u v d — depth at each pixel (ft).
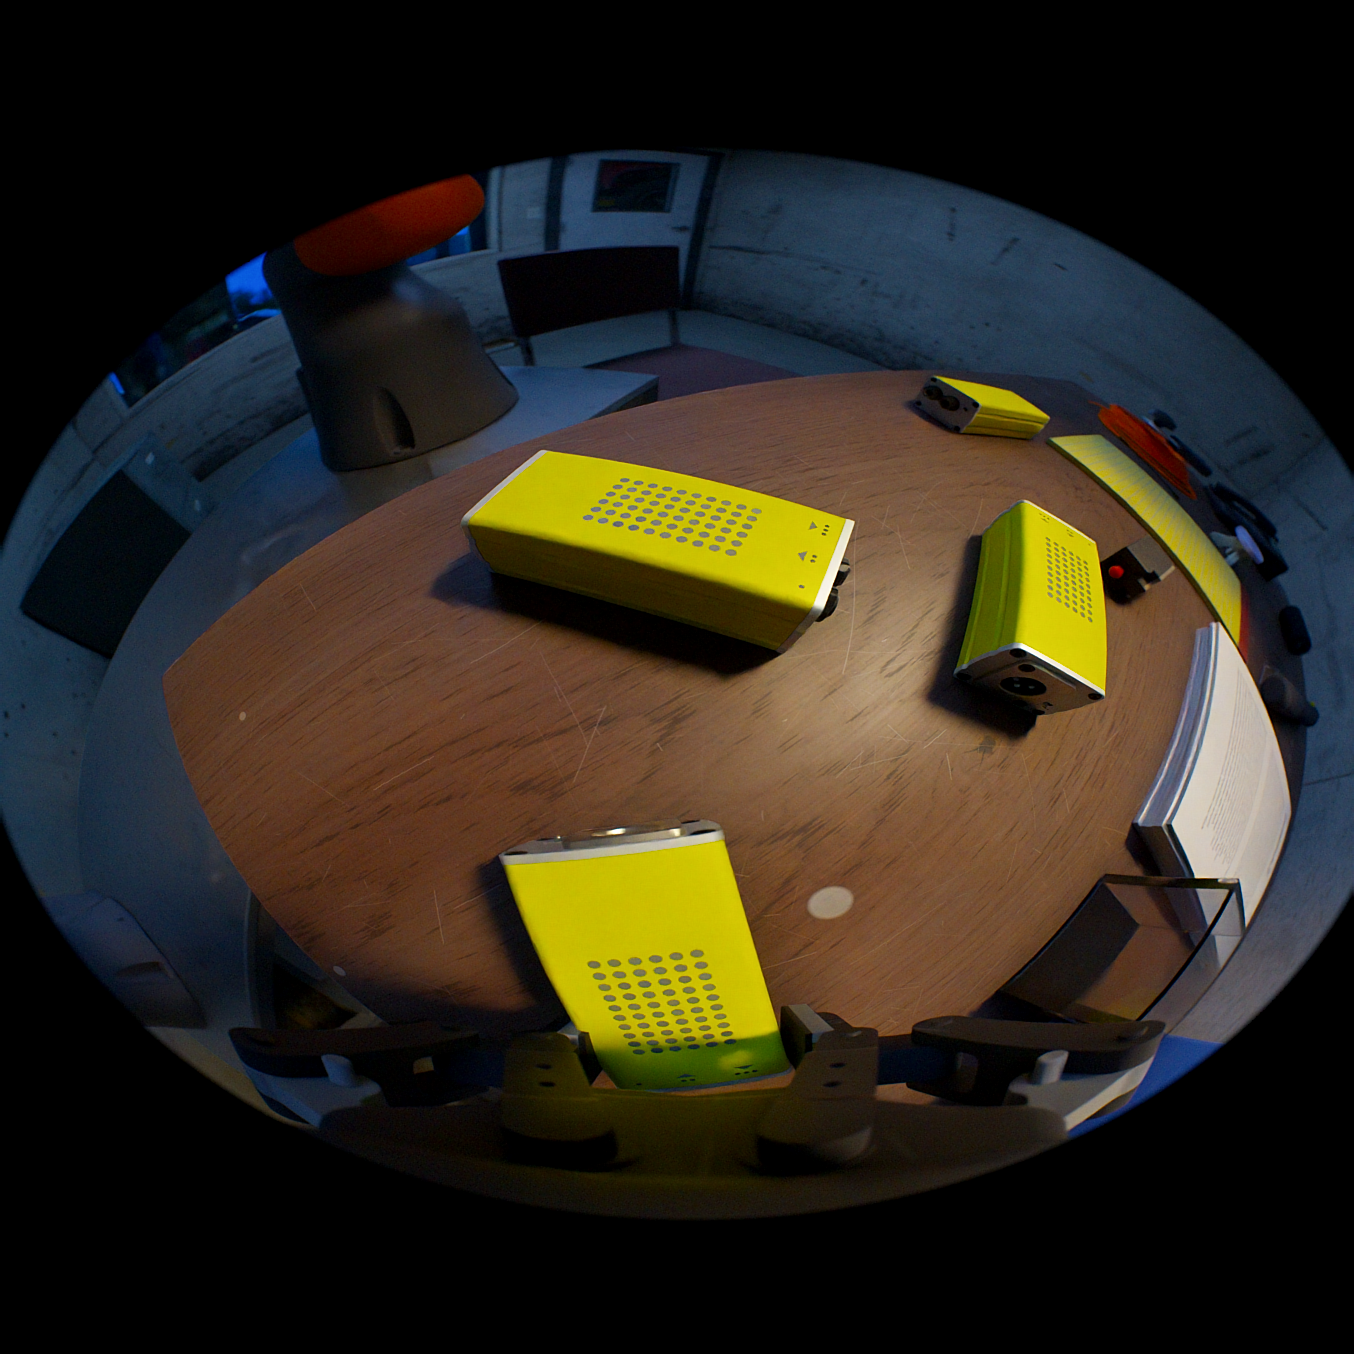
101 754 0.578
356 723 0.402
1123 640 0.546
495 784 0.399
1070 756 0.461
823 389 0.708
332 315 0.397
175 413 1.696
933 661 0.486
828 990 0.343
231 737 0.371
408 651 0.436
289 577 0.454
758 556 0.369
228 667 0.401
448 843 0.372
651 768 0.419
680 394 1.899
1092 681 0.365
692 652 0.462
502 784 0.400
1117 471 0.789
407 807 0.380
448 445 1.094
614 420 0.598
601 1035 0.218
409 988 0.296
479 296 3.528
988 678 0.438
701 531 0.374
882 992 0.342
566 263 1.018
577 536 0.362
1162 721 0.502
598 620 0.466
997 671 0.420
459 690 0.427
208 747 0.360
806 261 3.439
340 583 0.457
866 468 0.602
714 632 0.472
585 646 0.455
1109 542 0.645
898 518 0.564
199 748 0.356
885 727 0.452
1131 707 0.501
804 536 0.383
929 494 0.597
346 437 0.897
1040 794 0.440
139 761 0.628
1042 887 0.396
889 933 0.372
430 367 0.785
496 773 0.403
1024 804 0.434
